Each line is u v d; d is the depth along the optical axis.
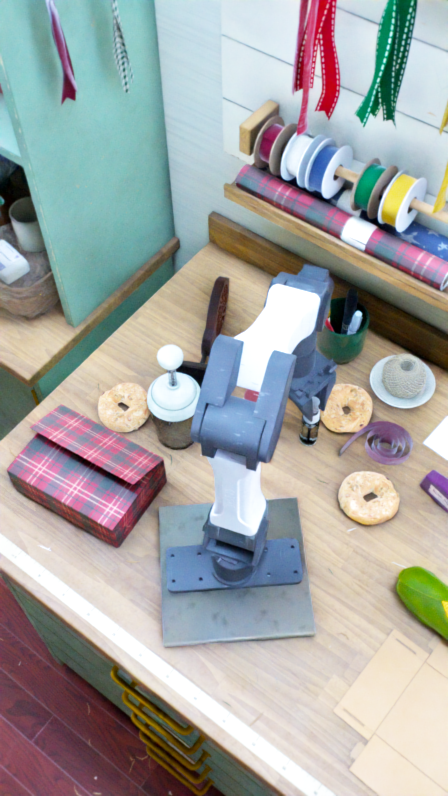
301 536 1.271
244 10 1.177
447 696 1.151
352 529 1.292
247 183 1.283
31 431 1.401
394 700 1.149
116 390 1.415
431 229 1.217
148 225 1.621
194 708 1.150
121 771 1.941
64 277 1.482
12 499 1.331
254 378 0.940
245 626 1.196
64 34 1.178
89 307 1.600
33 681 2.057
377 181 1.145
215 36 1.275
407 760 1.109
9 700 2.033
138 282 1.679
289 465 1.357
